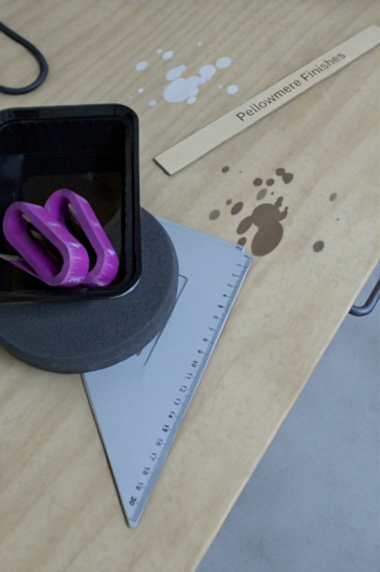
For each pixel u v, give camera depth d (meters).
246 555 1.122
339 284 0.419
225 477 0.348
